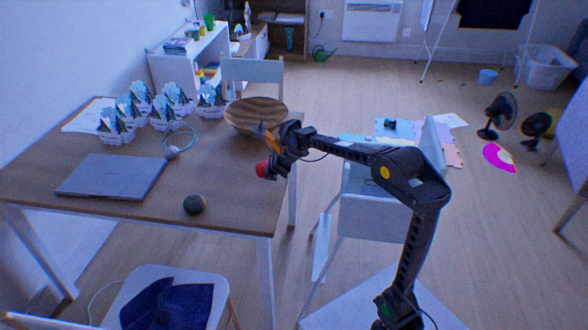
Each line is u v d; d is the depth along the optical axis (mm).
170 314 1104
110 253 1924
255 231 1086
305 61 3972
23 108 1416
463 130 2855
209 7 3164
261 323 1611
